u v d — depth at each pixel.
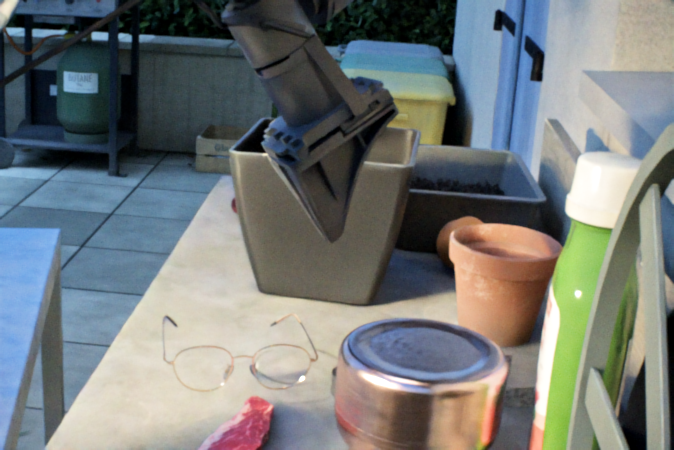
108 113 4.694
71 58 4.615
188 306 1.085
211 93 5.042
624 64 1.436
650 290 0.433
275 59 0.775
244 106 5.042
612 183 0.659
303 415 0.869
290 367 0.957
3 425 0.808
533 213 1.250
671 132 0.405
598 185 0.664
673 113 1.142
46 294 1.106
